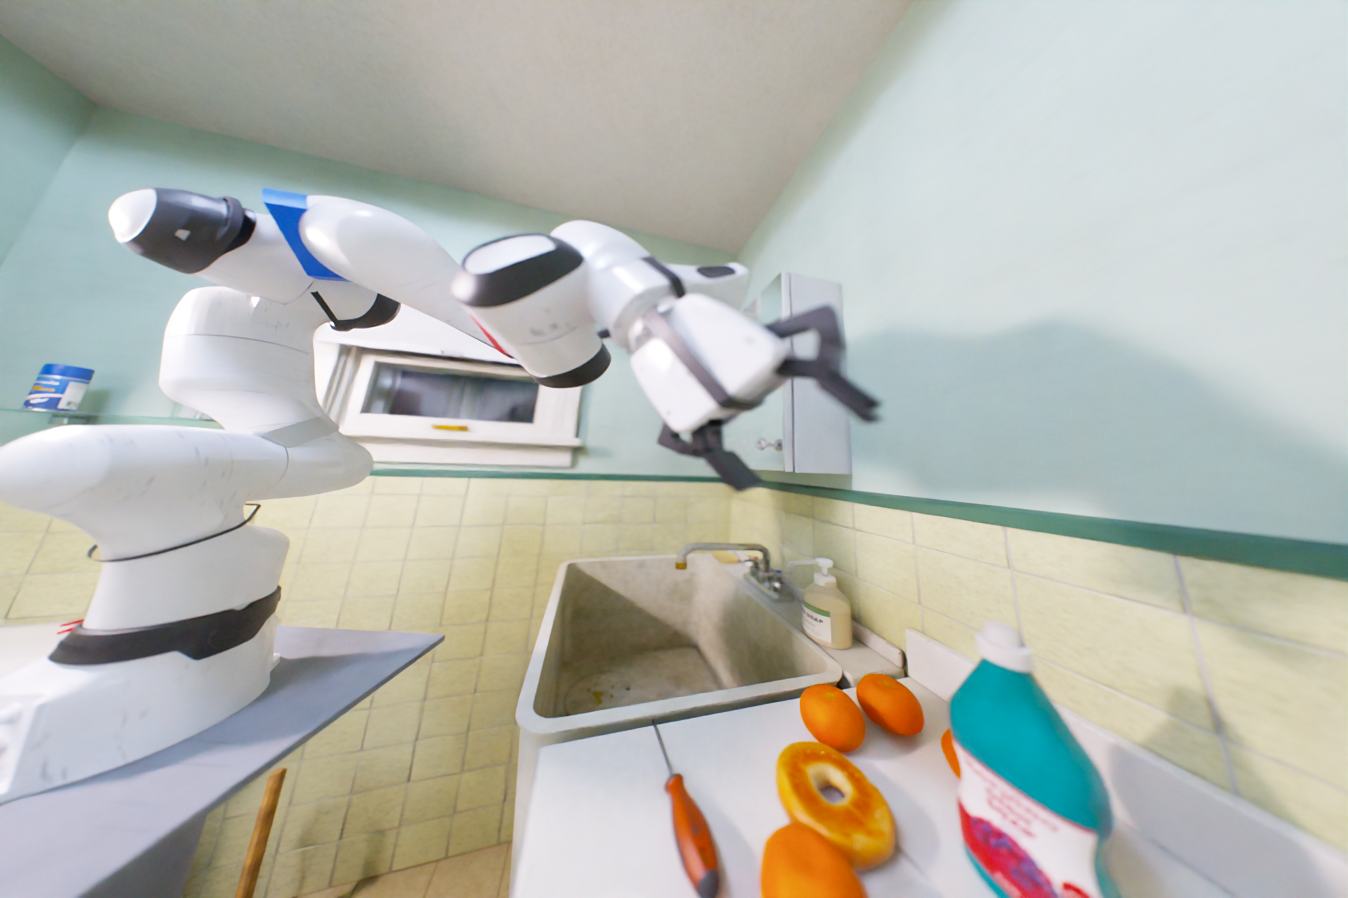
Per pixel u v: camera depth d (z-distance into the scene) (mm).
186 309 343
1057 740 198
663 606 898
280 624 714
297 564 741
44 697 248
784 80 706
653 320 208
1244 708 223
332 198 311
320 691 346
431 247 330
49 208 745
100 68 730
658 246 1191
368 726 720
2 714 245
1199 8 280
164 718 278
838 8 593
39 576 631
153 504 273
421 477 839
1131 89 313
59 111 754
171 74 737
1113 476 296
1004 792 207
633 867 215
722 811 252
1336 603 200
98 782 245
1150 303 287
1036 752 199
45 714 245
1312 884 190
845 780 262
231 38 668
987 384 401
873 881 212
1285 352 227
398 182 975
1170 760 248
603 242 250
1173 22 292
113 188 785
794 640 526
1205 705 237
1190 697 243
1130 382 292
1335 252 215
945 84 502
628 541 951
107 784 244
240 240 318
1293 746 207
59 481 237
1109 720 278
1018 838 200
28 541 636
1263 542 223
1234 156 255
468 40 658
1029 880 192
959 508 406
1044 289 358
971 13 475
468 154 905
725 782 275
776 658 560
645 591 896
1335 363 211
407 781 720
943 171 489
